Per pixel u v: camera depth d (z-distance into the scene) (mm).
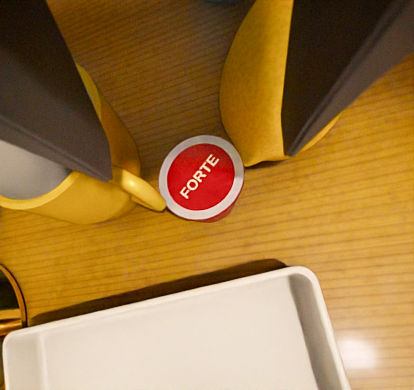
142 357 122
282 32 72
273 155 98
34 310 147
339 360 84
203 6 141
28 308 148
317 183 115
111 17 157
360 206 109
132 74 148
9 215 160
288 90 53
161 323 122
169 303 120
